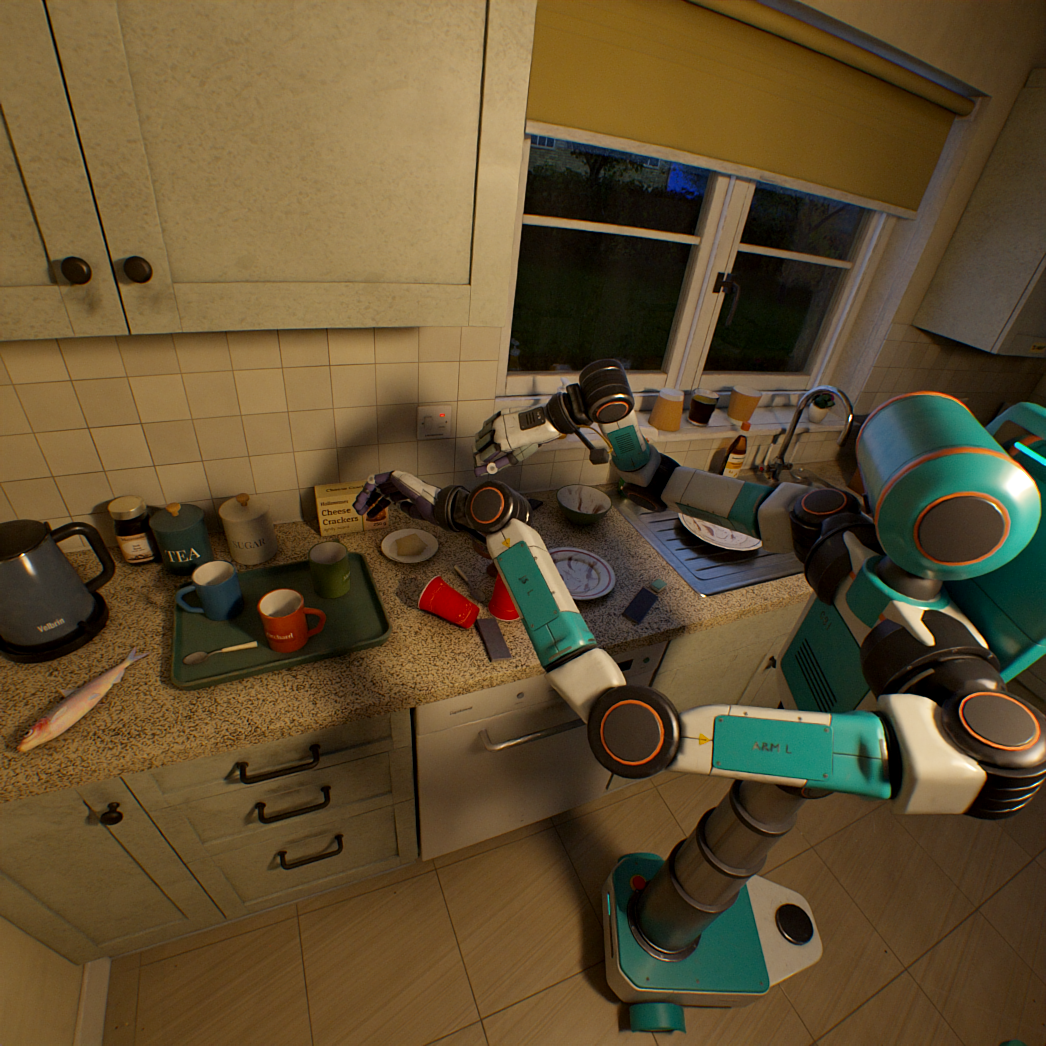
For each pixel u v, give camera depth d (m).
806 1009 1.306
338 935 1.340
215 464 1.139
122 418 1.004
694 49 1.057
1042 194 1.367
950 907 1.550
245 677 0.901
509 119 0.711
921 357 1.912
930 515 0.437
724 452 1.784
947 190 1.498
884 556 0.629
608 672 0.569
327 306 0.771
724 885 0.972
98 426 0.993
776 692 1.739
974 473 0.414
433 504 0.705
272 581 1.105
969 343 1.621
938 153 1.458
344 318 0.791
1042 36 1.280
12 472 0.972
